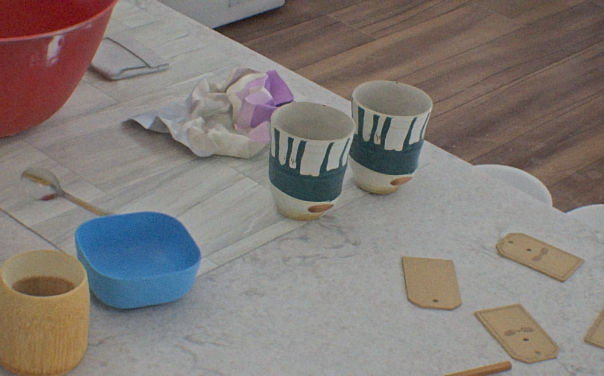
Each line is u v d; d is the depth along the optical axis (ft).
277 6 13.118
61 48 4.470
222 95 5.027
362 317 4.169
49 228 4.345
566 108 12.292
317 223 4.577
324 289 4.266
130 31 5.598
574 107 12.329
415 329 4.152
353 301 4.232
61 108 4.996
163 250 4.250
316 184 4.446
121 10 5.753
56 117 4.937
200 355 3.918
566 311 4.333
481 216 4.747
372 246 4.503
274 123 4.426
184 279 4.005
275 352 3.973
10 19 5.131
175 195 4.602
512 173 5.925
